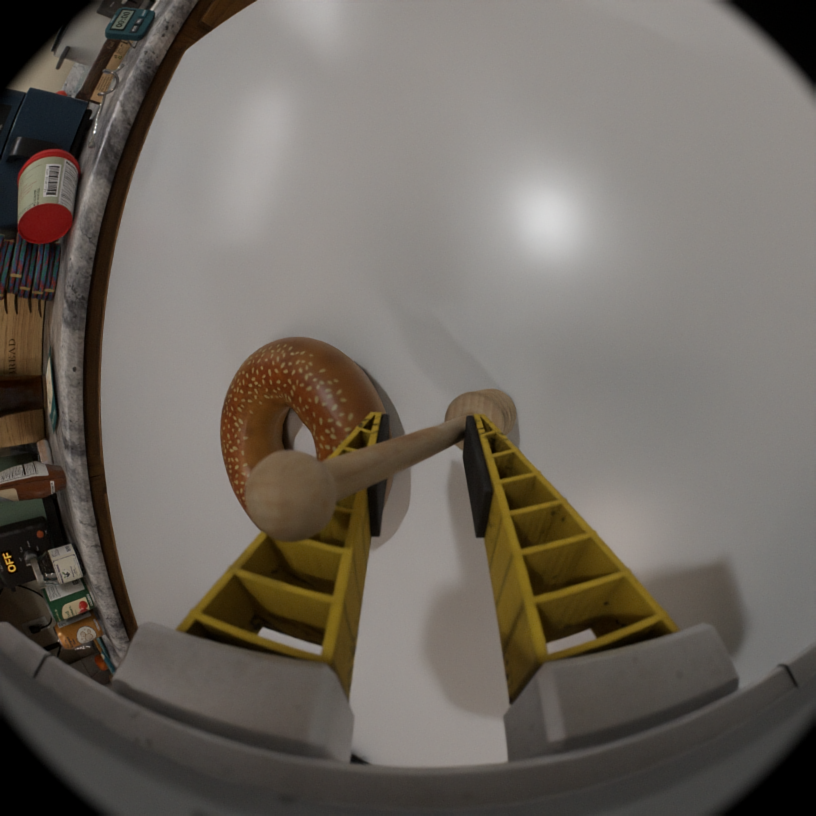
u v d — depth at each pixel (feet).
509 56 0.369
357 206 0.514
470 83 0.405
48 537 1.539
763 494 0.295
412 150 0.462
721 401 0.320
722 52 0.211
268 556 0.179
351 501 0.236
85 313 1.185
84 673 2.444
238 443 0.538
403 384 0.507
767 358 0.285
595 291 0.380
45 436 1.692
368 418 0.306
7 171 0.794
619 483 0.387
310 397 0.443
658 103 0.292
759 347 0.289
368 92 0.483
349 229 0.524
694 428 0.339
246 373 0.504
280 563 0.189
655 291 0.346
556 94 0.354
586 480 0.406
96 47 0.937
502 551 0.190
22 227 0.854
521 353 0.429
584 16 0.297
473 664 0.499
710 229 0.299
